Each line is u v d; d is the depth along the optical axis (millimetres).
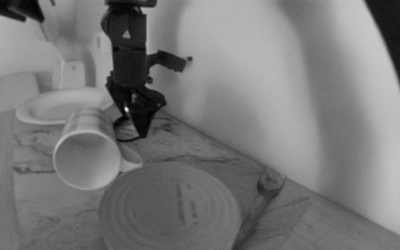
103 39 624
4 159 242
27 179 218
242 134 353
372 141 208
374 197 212
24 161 248
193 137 388
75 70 713
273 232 203
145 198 105
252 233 201
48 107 417
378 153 204
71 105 446
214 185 123
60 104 444
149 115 332
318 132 258
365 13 181
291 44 259
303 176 286
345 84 220
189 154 334
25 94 545
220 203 109
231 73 341
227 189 120
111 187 109
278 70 282
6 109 436
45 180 226
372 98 200
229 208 106
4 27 727
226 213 102
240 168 312
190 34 387
